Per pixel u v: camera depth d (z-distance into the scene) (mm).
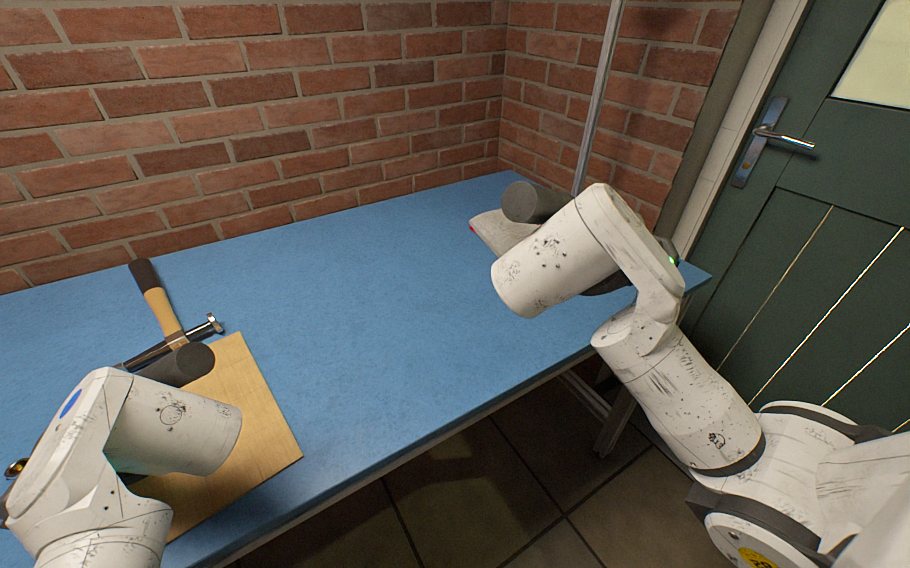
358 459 490
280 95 1040
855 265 854
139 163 958
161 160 979
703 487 306
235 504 447
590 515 1173
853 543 119
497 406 612
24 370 601
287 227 963
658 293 267
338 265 832
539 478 1261
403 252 874
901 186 748
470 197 1106
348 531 1136
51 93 814
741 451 285
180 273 807
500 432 1396
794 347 1016
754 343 1101
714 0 774
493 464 1298
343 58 1073
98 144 898
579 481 1254
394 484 1244
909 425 867
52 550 226
